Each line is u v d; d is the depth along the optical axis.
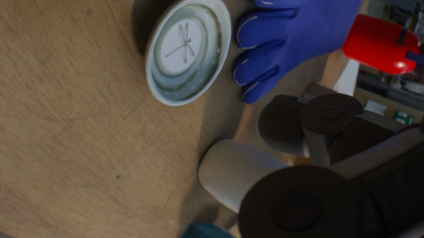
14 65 0.125
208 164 0.332
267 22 0.333
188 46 0.246
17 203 0.136
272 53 0.377
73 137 0.173
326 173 0.056
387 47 0.686
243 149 0.345
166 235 0.319
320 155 0.113
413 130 0.062
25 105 0.136
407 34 0.688
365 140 0.098
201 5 0.238
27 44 0.130
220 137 0.366
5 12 0.113
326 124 0.110
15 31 0.121
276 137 0.122
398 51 0.676
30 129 0.141
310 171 0.057
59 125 0.161
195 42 0.253
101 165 0.203
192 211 0.361
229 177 0.314
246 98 0.370
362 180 0.053
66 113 0.165
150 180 0.264
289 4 0.348
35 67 0.138
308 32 0.428
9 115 0.127
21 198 0.138
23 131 0.137
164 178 0.285
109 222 0.223
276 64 0.403
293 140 0.118
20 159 0.136
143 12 0.203
